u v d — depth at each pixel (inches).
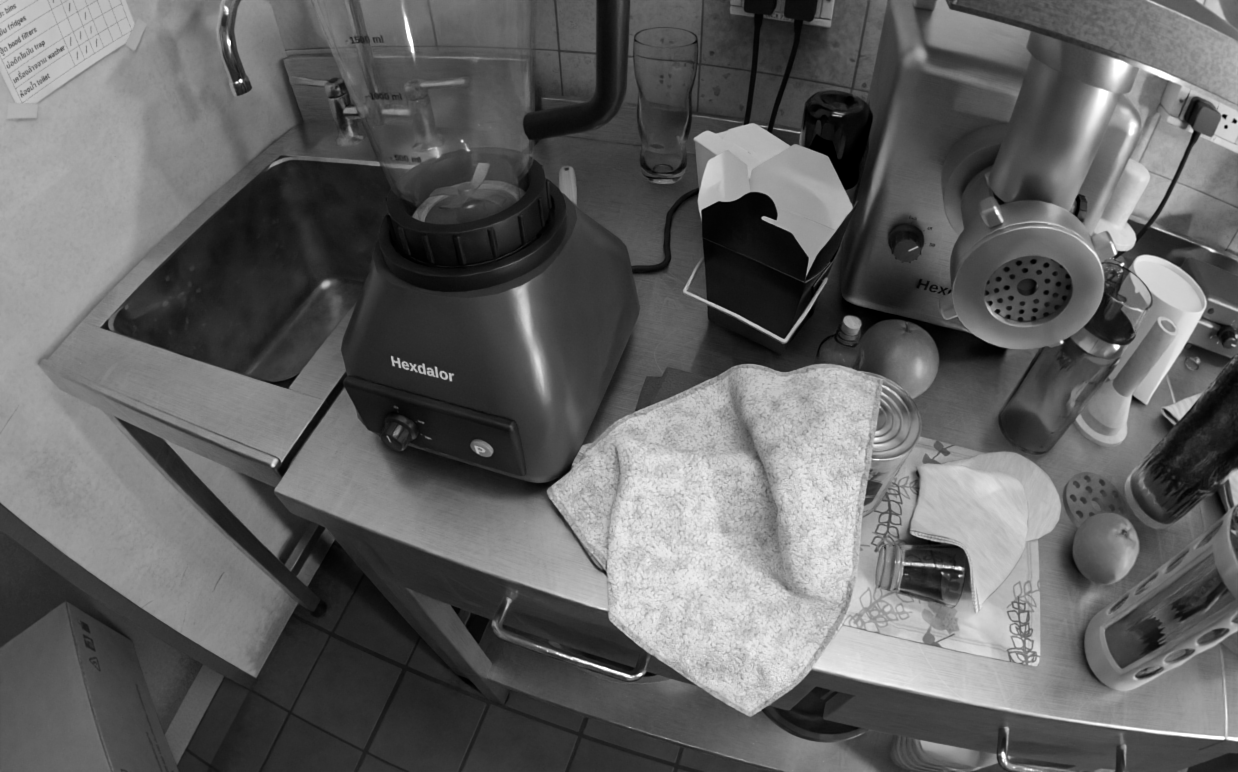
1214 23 9.75
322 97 37.07
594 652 23.08
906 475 19.77
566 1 29.46
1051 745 17.45
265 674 48.67
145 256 31.22
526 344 16.94
